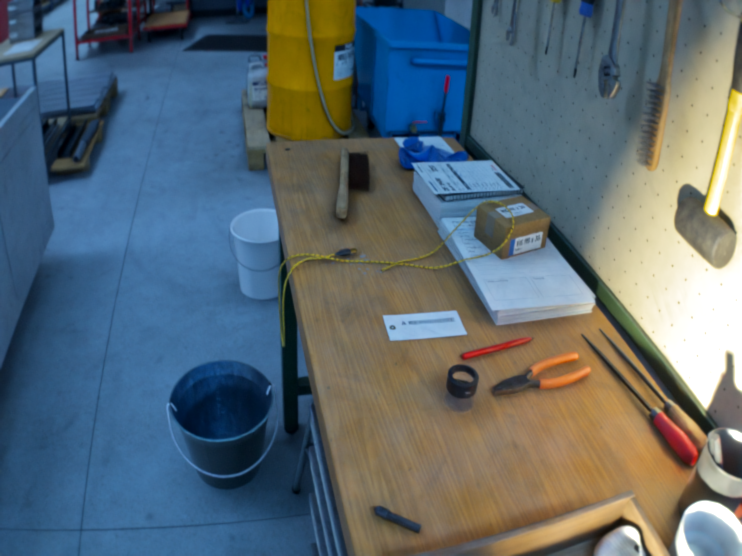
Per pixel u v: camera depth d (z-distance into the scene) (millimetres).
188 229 3032
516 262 1085
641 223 938
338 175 1422
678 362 854
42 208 2473
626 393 848
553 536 598
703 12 715
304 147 1558
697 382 806
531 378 873
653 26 839
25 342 2212
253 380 1847
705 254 718
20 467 1701
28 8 3294
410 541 640
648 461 735
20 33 3347
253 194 3390
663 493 687
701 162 771
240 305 2529
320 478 967
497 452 753
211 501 1712
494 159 1511
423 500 688
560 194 1204
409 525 646
